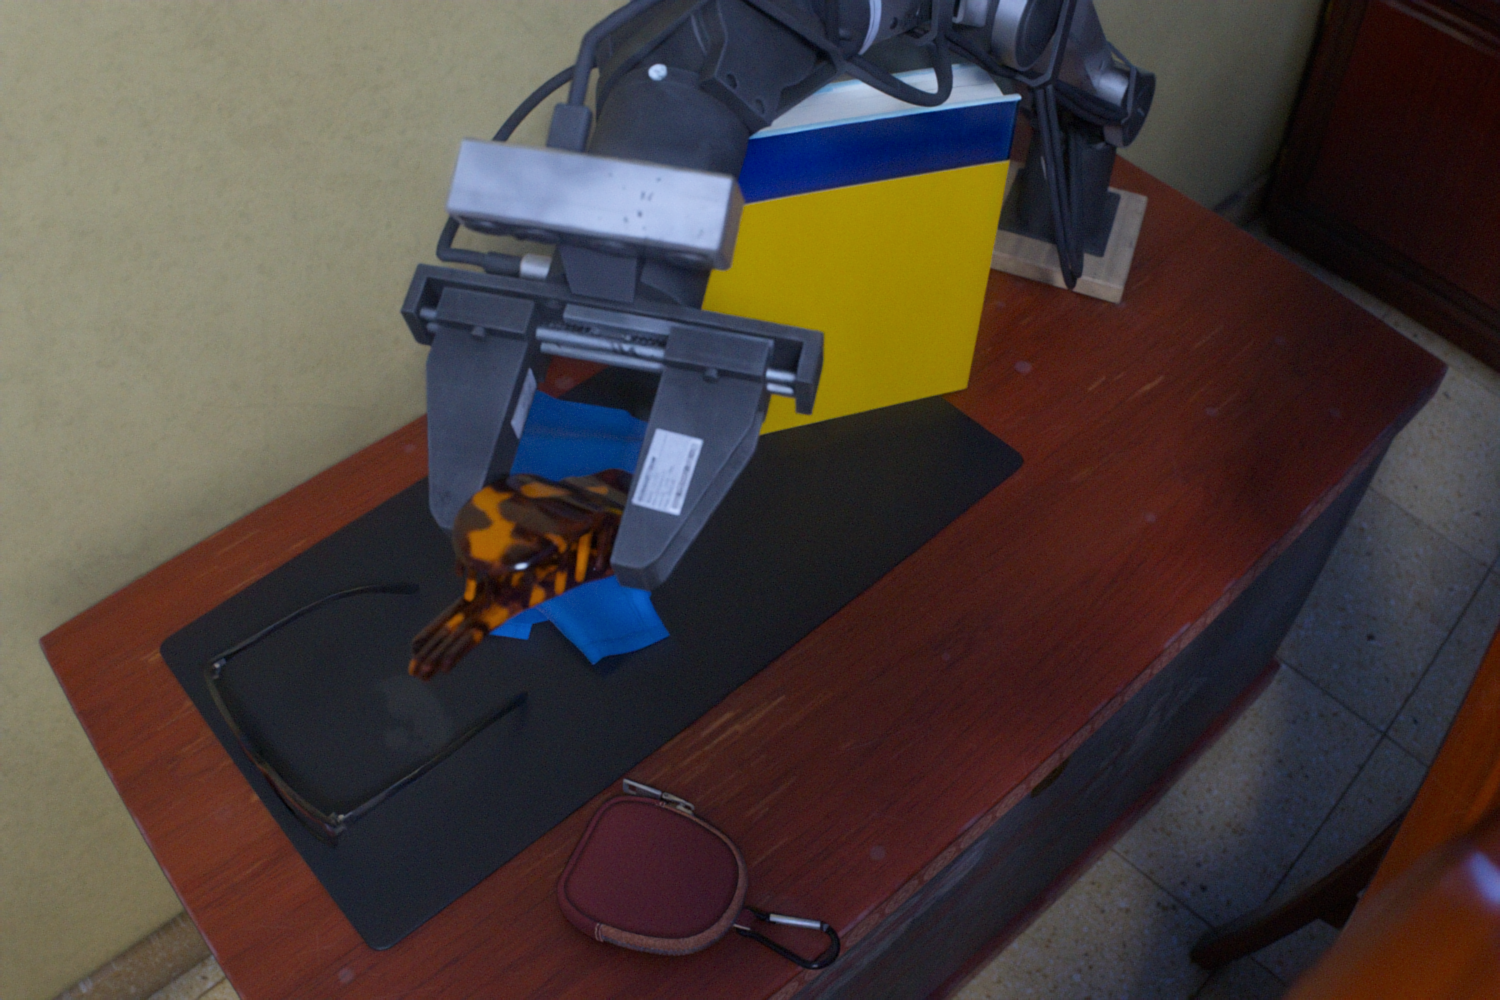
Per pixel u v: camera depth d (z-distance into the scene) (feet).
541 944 2.127
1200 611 2.614
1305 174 5.819
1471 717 1.362
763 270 2.543
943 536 2.732
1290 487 2.845
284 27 2.250
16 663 2.650
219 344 2.585
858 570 2.659
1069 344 3.138
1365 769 4.316
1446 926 0.474
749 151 2.318
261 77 2.281
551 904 2.177
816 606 2.598
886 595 2.628
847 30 1.646
